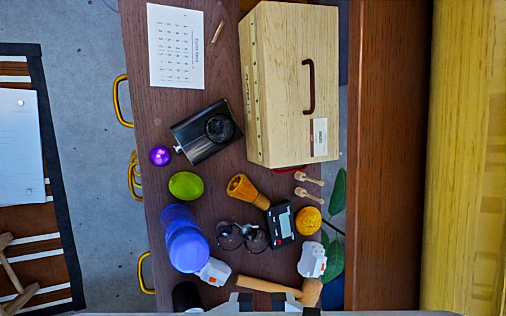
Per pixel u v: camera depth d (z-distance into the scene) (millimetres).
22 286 1244
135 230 1380
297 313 139
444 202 267
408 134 299
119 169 1309
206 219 657
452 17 237
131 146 1310
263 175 689
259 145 584
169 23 560
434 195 277
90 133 1243
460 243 262
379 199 300
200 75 597
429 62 293
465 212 254
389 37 270
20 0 1085
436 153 269
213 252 677
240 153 659
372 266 313
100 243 1333
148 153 587
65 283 1304
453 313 135
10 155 1140
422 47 286
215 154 638
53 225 1247
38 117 1154
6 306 1083
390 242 317
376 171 292
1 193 1151
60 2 1129
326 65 556
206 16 583
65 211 1258
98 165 1275
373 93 274
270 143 542
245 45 583
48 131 1185
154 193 605
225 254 689
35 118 1149
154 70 564
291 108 545
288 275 766
